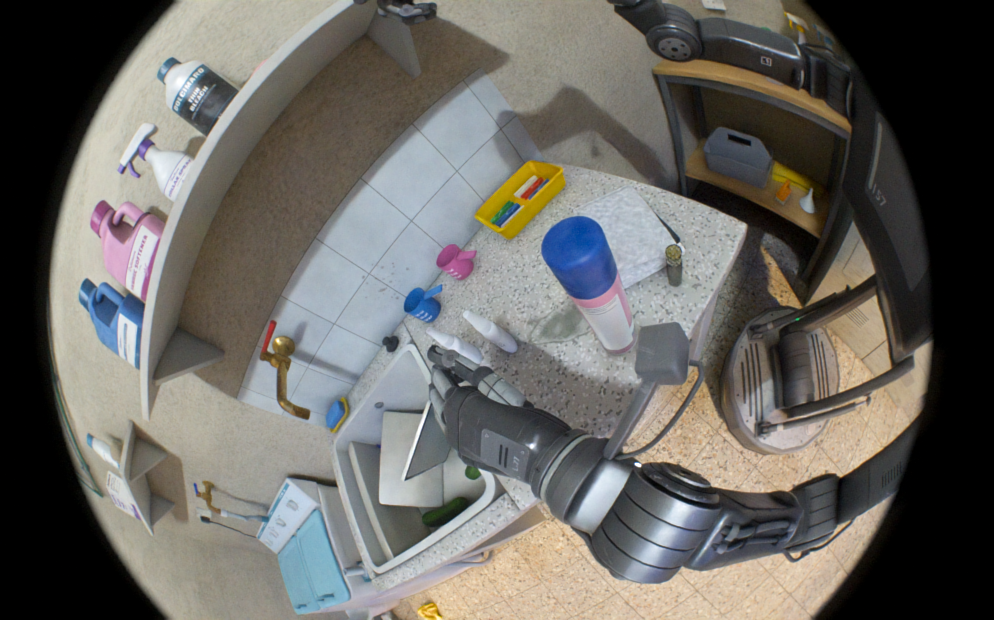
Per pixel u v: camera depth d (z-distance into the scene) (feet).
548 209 1.831
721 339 2.939
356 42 0.967
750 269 2.938
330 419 2.117
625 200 1.315
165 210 0.757
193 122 0.493
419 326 2.079
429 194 1.817
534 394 1.316
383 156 1.504
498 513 1.117
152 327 0.606
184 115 0.428
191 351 1.126
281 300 1.584
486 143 1.809
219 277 1.237
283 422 2.059
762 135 2.095
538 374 1.353
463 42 1.274
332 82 1.066
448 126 1.601
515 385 1.399
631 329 1.017
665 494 0.318
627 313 0.920
